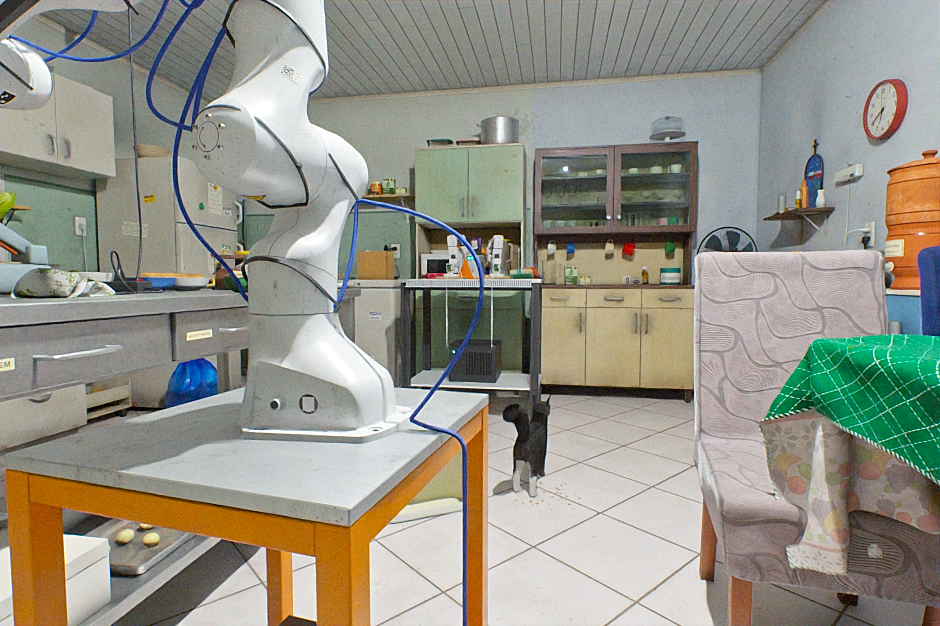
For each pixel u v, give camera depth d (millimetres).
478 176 3834
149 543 1232
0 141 2541
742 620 1055
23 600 532
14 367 820
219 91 4288
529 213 4186
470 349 3244
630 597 1426
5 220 2863
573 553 1656
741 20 3117
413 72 3896
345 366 603
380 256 3841
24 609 533
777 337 1381
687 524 1852
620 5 2946
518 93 4145
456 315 3928
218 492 443
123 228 3353
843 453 941
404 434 596
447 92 4244
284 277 603
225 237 3700
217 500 444
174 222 3289
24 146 2655
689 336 3607
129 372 1058
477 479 785
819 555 959
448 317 3940
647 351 3665
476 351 3238
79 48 3297
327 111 4447
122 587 1079
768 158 3675
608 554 1650
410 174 4347
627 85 3991
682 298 3600
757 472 1141
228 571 1554
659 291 3626
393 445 556
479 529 789
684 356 3621
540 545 1706
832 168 2819
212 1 2903
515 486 2116
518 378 3387
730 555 1040
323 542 412
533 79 4033
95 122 3062
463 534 604
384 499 465
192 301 1190
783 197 3171
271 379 597
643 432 2970
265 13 588
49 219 3113
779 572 1012
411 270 4395
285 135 563
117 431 608
